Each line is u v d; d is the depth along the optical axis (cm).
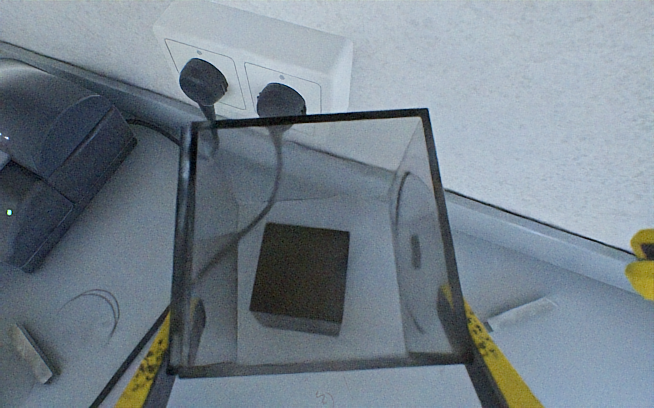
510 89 27.8
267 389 37.9
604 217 34.9
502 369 9.8
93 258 44.4
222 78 33.0
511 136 31.4
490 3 23.3
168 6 34.8
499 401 9.1
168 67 43.0
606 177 31.0
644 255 8.9
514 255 42.5
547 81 26.1
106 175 47.3
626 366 37.4
